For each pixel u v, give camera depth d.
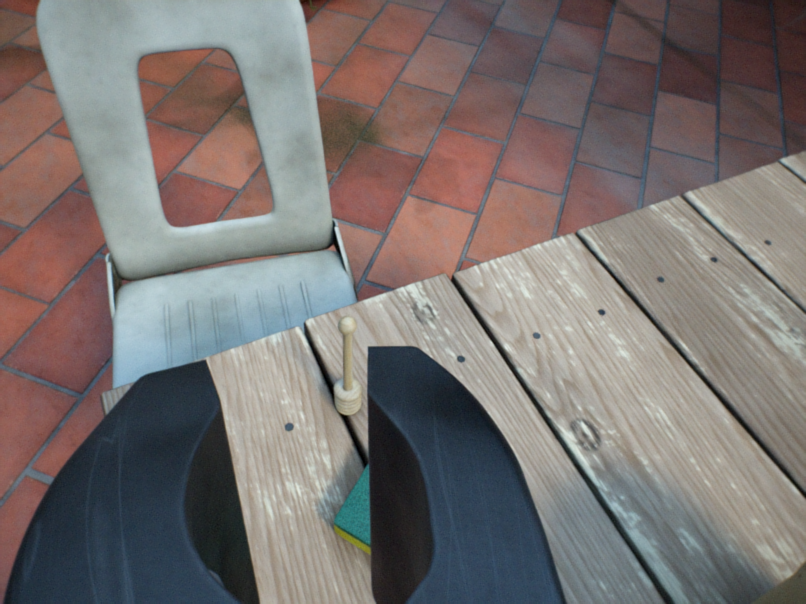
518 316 0.511
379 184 1.781
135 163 0.857
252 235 0.996
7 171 1.713
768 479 0.435
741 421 0.467
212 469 0.112
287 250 1.031
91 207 1.648
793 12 2.646
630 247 0.571
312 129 0.891
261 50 0.808
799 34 2.526
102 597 0.077
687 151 1.978
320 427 0.437
